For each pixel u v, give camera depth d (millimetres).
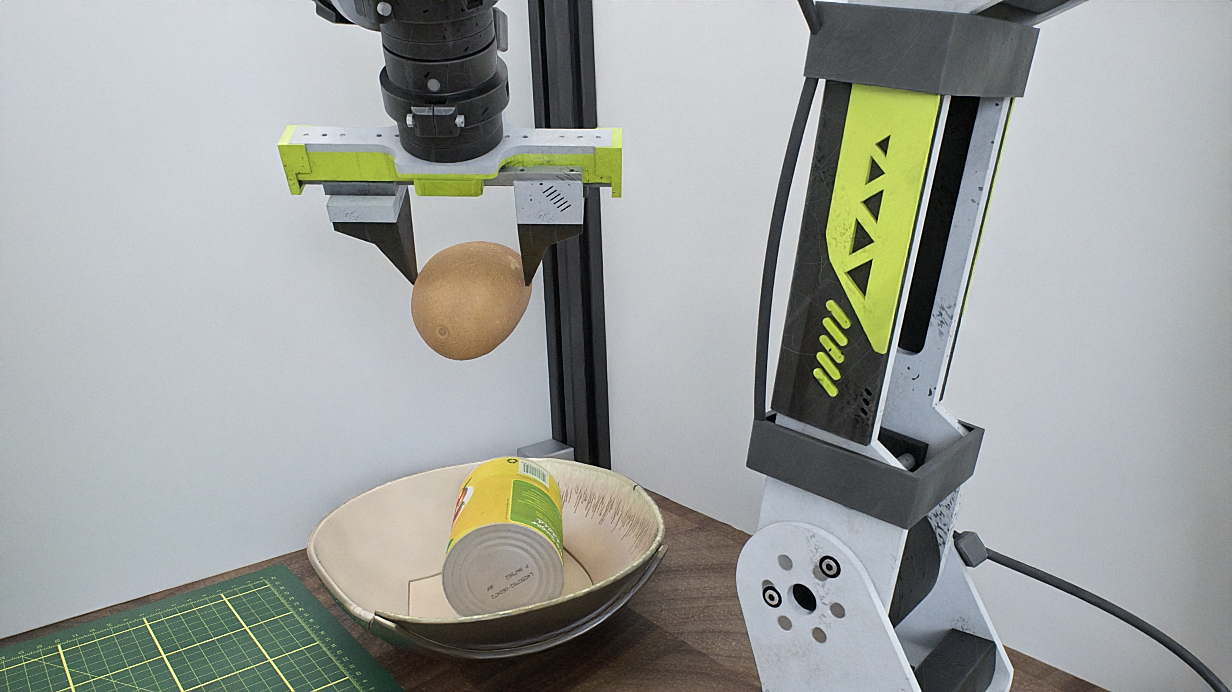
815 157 288
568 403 810
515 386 811
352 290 703
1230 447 428
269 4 633
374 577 608
